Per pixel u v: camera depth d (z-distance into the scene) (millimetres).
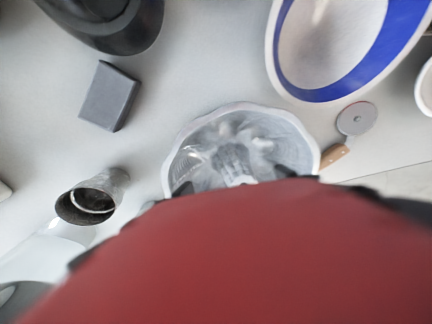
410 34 226
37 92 259
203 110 292
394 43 233
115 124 261
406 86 323
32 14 231
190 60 262
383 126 348
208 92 282
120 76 238
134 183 331
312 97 247
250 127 296
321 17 250
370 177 1395
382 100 327
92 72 255
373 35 243
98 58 250
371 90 318
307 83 260
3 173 297
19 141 281
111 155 304
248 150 322
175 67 263
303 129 219
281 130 250
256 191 67
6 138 278
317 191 60
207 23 248
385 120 344
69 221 257
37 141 284
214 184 340
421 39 297
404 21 227
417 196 1507
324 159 340
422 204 72
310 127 331
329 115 326
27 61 246
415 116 347
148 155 313
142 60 255
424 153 382
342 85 251
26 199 317
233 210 51
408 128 356
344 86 249
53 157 295
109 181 263
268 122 259
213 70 271
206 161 320
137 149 306
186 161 290
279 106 307
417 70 314
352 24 248
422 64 312
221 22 250
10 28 234
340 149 335
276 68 224
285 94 230
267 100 300
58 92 261
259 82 287
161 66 260
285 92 229
